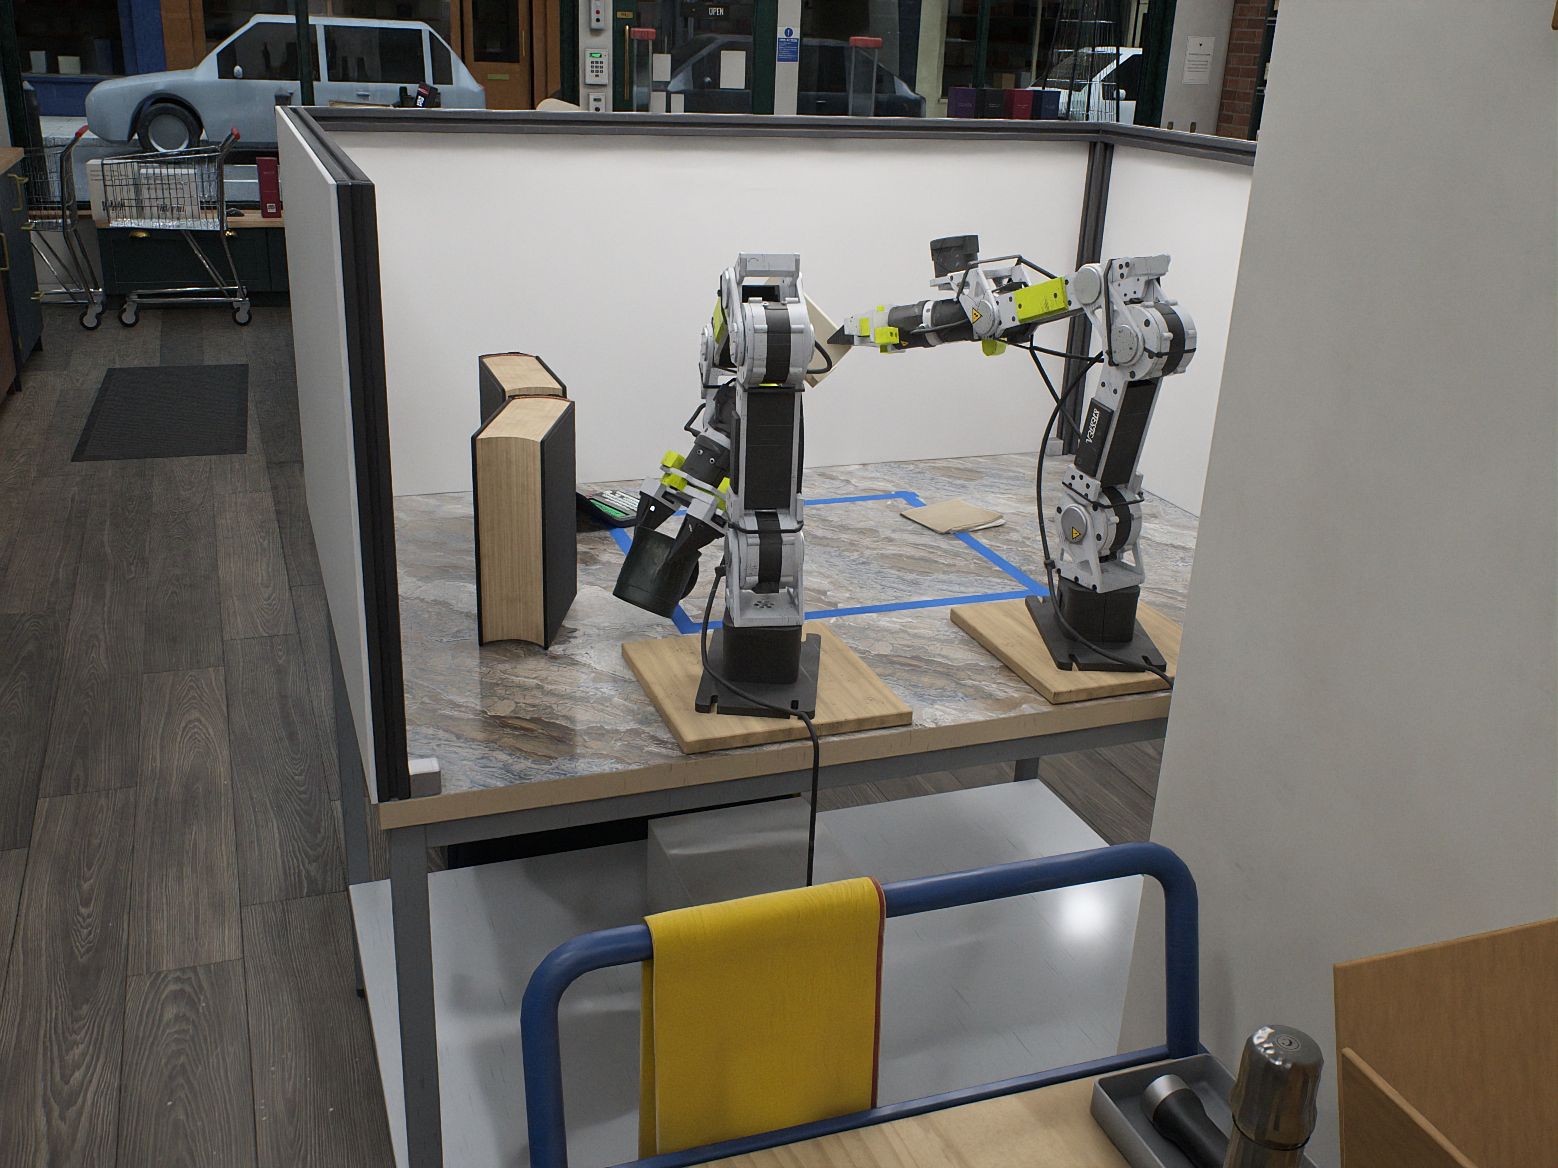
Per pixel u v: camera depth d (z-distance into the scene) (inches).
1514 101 33.64
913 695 64.33
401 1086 76.44
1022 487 94.30
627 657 65.94
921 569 79.31
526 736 59.24
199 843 114.06
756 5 336.11
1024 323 69.66
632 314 88.58
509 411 68.43
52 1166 82.14
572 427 69.95
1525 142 33.44
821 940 39.58
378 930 89.22
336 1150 84.15
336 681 88.52
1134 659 66.36
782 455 60.89
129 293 293.21
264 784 123.03
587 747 58.57
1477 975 21.22
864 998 40.76
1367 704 39.90
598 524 84.16
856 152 89.88
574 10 326.79
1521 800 35.16
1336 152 39.23
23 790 120.54
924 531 85.30
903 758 62.03
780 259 59.28
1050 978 87.38
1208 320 87.13
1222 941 47.18
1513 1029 21.49
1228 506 44.96
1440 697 37.35
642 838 106.98
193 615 156.00
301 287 68.29
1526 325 33.85
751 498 61.32
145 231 299.08
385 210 81.49
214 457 209.81
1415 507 37.61
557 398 70.85
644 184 86.02
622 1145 73.08
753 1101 40.75
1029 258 96.69
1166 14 374.49
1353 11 38.20
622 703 62.43
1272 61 41.34
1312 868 42.66
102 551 172.77
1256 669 44.34
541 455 63.77
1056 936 91.47
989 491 93.20
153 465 205.10
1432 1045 21.00
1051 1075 43.27
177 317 299.97
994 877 41.35
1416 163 36.60
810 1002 40.16
